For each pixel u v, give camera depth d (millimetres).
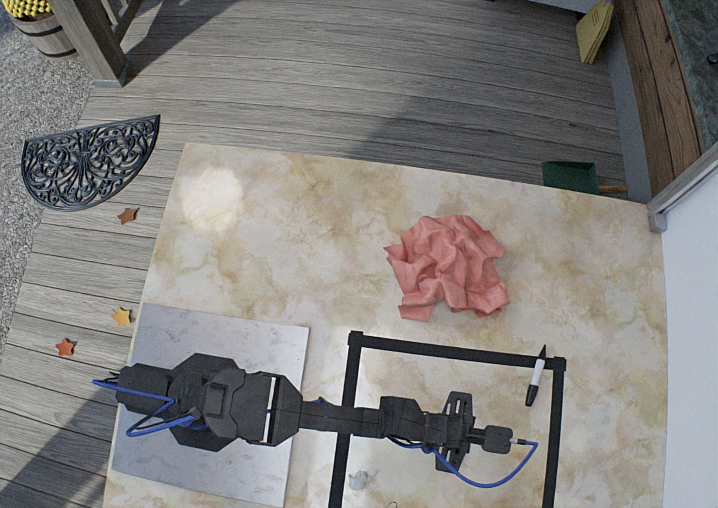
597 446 1010
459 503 968
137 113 2182
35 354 1782
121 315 1852
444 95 2246
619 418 1032
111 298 1880
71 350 1797
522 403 1044
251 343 1067
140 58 2302
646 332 1103
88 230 1974
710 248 964
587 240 1181
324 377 1056
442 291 1069
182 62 2290
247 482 965
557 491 976
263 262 1140
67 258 1928
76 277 1901
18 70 2292
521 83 2291
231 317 1085
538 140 2179
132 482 958
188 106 2196
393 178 1222
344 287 1125
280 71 2273
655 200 1171
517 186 1225
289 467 988
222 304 1104
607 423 1028
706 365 919
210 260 1138
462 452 846
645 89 1957
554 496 972
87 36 1879
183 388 894
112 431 1699
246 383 652
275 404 673
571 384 1059
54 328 1824
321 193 1203
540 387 1056
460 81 2279
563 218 1199
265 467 978
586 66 2356
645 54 1951
